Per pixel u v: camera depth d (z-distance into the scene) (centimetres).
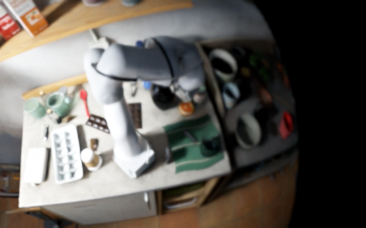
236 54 72.2
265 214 92.1
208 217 126.9
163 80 45.5
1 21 75.8
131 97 99.0
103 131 100.1
